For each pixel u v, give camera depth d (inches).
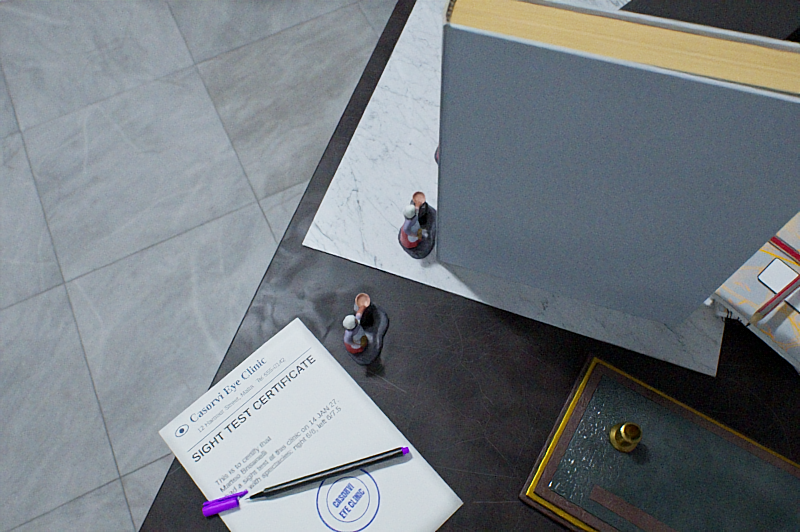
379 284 23.34
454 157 17.39
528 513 19.98
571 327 22.29
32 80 66.25
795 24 26.17
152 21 69.01
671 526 19.03
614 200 16.80
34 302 55.95
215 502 20.33
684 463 19.74
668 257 18.40
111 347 53.98
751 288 21.57
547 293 22.84
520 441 20.88
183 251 57.45
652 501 19.33
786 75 12.62
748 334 22.06
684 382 21.47
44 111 64.54
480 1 13.72
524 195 17.94
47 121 64.00
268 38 67.42
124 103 64.57
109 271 56.91
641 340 22.01
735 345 21.92
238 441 21.20
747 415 20.95
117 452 50.39
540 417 21.17
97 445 50.68
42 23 69.47
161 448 50.39
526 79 13.93
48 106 64.78
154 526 20.23
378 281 23.39
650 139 14.35
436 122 26.07
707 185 15.11
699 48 12.97
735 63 12.79
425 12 28.53
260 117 63.25
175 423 21.53
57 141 62.94
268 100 64.08
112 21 69.22
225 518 20.24
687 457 19.81
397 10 28.78
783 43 12.78
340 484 20.51
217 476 20.77
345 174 25.21
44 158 62.17
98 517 48.47
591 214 17.71
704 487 19.44
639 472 19.68
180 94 64.78
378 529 19.91
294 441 21.13
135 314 55.13
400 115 26.28
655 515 19.17
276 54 66.49
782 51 12.86
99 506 48.79
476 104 15.18
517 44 13.14
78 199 60.11
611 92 13.48
